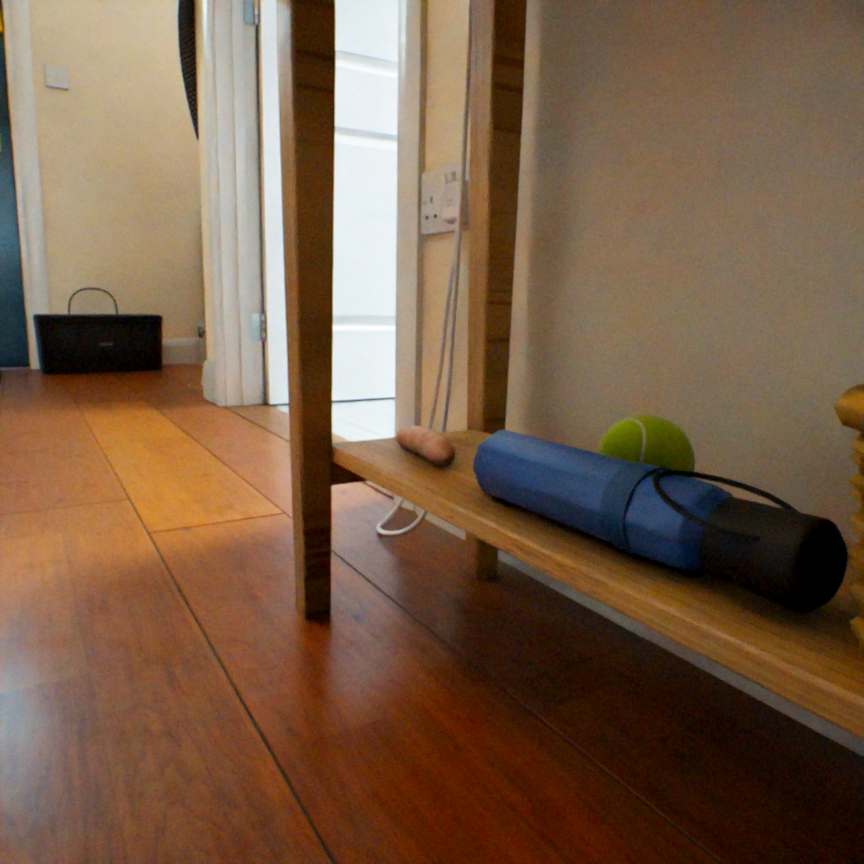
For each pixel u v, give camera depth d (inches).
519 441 18.27
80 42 109.88
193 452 54.96
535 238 30.13
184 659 23.58
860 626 10.68
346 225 79.97
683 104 23.04
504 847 15.65
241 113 73.11
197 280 125.68
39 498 41.85
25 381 97.51
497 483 18.34
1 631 25.19
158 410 75.10
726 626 11.93
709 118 22.24
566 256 28.54
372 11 77.16
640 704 21.40
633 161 25.09
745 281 21.63
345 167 78.73
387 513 40.28
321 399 25.38
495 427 29.89
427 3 35.98
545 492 16.57
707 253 22.74
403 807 16.86
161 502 41.47
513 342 32.06
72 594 28.50
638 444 17.60
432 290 37.87
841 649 11.16
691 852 15.57
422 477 21.67
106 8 110.94
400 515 39.96
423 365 39.36
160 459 52.39
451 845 15.69
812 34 19.17
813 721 20.18
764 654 11.04
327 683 22.30
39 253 111.36
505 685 22.41
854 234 18.68
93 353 108.84
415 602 28.48
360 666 23.39
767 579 11.95
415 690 22.00
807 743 19.54
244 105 73.13
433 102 36.27
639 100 24.62
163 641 24.79
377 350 84.55
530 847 15.66
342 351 82.30
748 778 18.06
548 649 24.80
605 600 14.03
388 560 33.02
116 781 17.51
